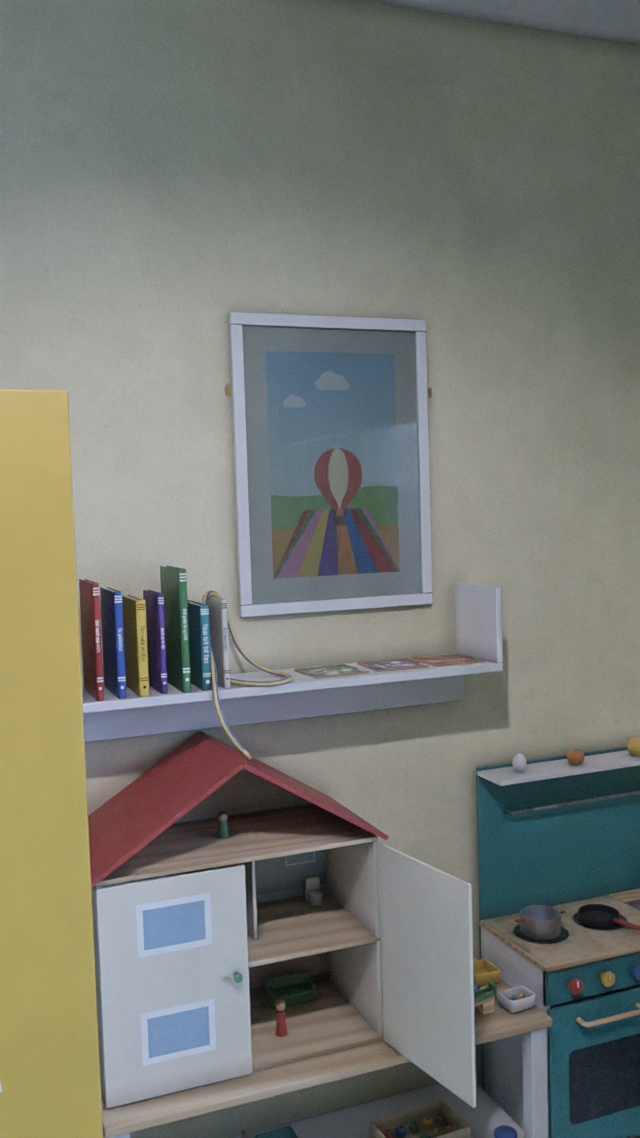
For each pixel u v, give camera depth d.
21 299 2.169
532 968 2.416
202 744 2.261
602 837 2.762
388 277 2.478
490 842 2.633
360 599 2.468
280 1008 2.213
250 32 2.323
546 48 2.608
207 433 2.332
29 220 2.167
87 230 2.212
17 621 1.624
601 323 2.710
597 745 2.772
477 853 2.650
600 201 2.690
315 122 2.391
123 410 2.260
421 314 2.515
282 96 2.358
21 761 1.637
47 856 1.659
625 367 2.745
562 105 2.634
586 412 2.707
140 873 2.000
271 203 2.361
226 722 2.139
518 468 2.638
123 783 2.300
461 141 2.532
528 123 2.600
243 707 2.367
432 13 2.487
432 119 2.501
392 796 2.551
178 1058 2.029
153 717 2.291
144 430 2.279
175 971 2.018
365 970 2.258
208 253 2.312
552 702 2.712
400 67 2.463
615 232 2.712
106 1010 1.971
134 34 2.229
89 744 2.268
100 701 2.063
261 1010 2.334
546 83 2.613
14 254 2.160
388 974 2.168
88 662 2.149
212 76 2.296
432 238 2.516
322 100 2.394
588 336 2.697
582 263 2.679
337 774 2.493
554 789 2.698
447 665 2.380
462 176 2.538
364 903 2.243
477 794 2.616
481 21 2.537
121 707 2.074
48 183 2.178
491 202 2.572
